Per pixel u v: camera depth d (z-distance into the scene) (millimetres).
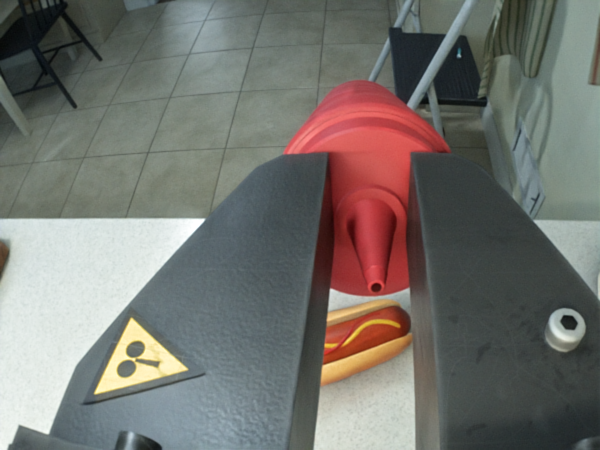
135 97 1953
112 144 1793
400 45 1210
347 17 2135
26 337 338
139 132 1810
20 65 2398
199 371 57
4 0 1523
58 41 2281
